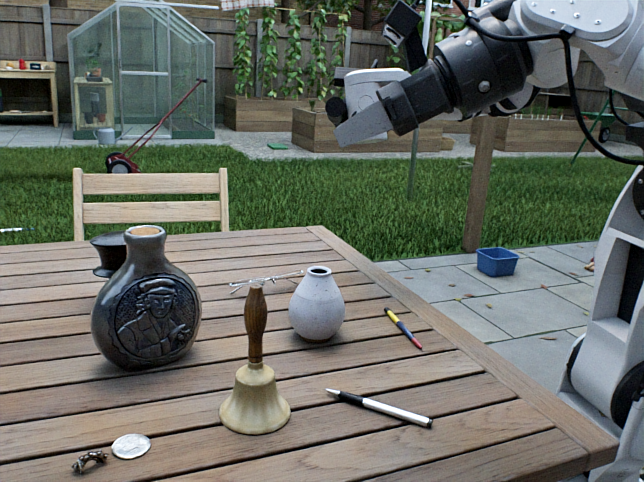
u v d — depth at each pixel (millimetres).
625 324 943
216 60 9719
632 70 529
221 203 1666
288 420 629
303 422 627
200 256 1131
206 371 718
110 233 868
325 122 7245
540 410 672
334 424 626
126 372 703
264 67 9536
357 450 585
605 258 930
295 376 722
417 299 981
